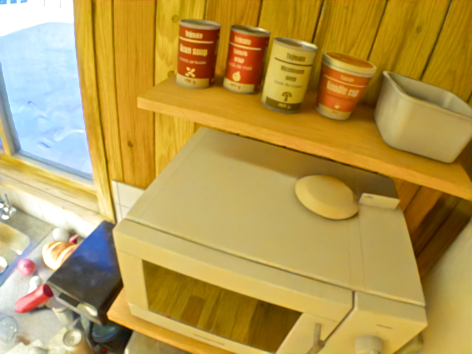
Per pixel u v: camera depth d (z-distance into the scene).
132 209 0.431
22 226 1.163
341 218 0.471
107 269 0.745
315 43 0.559
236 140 0.644
